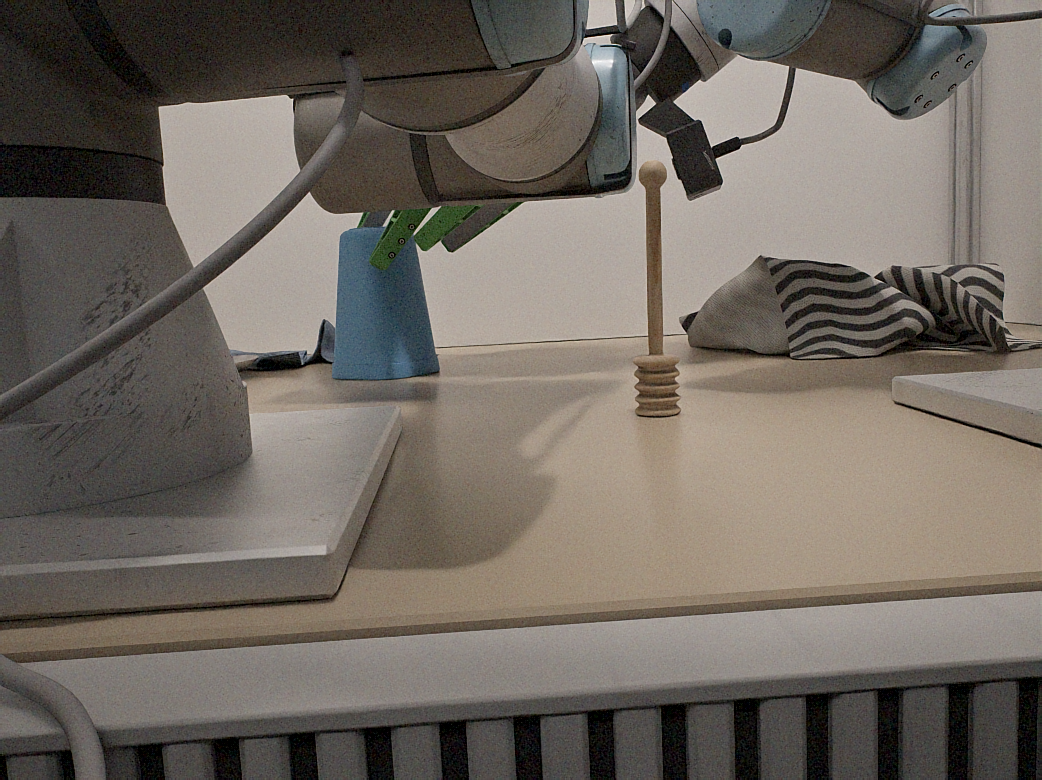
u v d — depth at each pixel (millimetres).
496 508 264
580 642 174
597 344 806
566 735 156
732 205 855
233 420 283
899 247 869
